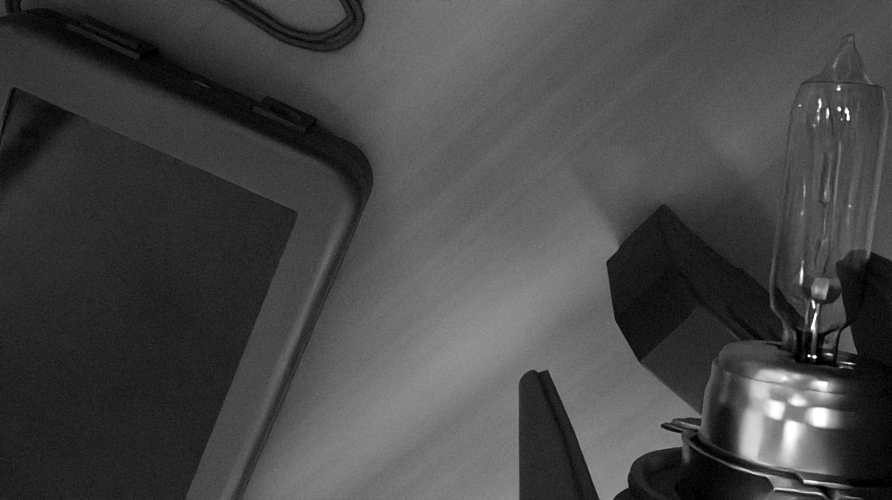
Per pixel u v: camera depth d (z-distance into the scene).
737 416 0.088
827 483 0.082
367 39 0.183
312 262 0.180
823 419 0.084
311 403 0.210
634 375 0.200
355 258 0.198
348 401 0.209
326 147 0.179
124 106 0.174
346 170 0.175
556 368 0.201
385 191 0.192
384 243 0.196
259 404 0.192
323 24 0.182
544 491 0.080
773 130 0.180
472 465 0.211
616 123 0.183
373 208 0.194
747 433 0.087
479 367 0.203
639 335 0.147
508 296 0.197
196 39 0.186
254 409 0.192
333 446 0.213
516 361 0.202
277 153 0.174
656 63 0.178
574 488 0.079
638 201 0.187
